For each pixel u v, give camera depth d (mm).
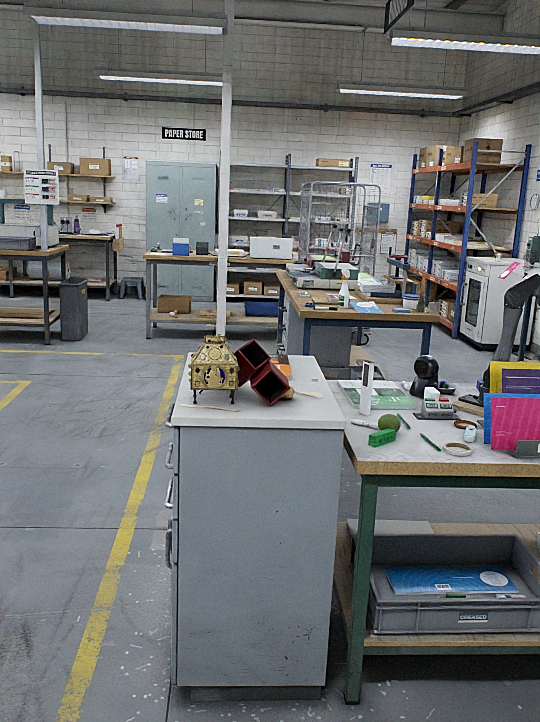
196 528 1848
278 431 1793
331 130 9215
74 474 3525
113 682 2057
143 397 4875
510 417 1901
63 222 9093
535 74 7024
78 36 8741
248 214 9427
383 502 3363
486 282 6718
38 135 5857
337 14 7767
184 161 9201
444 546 2359
